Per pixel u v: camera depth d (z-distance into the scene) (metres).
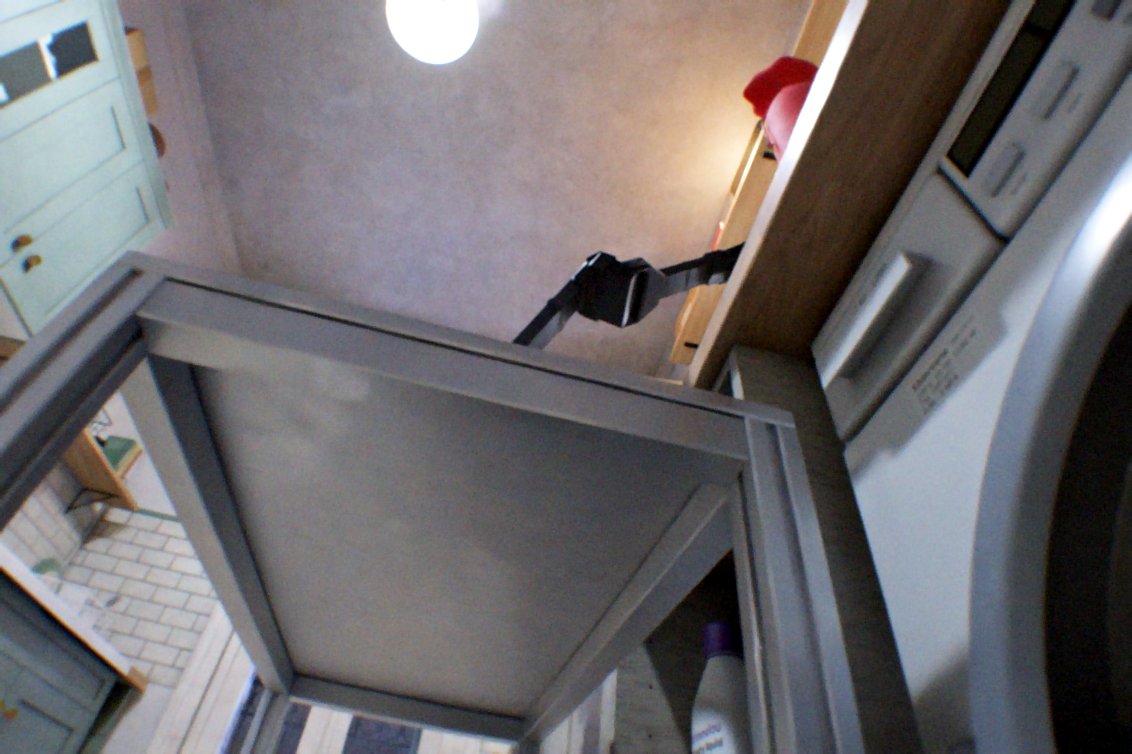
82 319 0.326
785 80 0.684
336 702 0.939
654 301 0.853
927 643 0.321
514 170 2.712
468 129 2.595
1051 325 0.231
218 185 2.904
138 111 1.863
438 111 2.550
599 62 2.341
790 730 0.258
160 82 2.372
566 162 2.659
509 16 2.251
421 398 0.365
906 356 0.395
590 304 0.842
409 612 0.704
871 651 0.373
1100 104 0.264
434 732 2.207
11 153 1.427
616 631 0.585
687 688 0.793
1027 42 0.313
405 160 2.729
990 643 0.228
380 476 0.500
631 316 0.874
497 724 0.975
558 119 2.524
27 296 1.584
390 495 0.519
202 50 2.436
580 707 1.037
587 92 2.430
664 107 2.440
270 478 0.523
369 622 0.744
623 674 0.794
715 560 0.467
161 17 2.274
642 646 0.826
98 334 0.319
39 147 1.514
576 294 0.803
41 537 2.162
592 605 0.634
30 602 1.521
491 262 3.087
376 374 0.354
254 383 0.432
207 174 2.843
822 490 0.467
